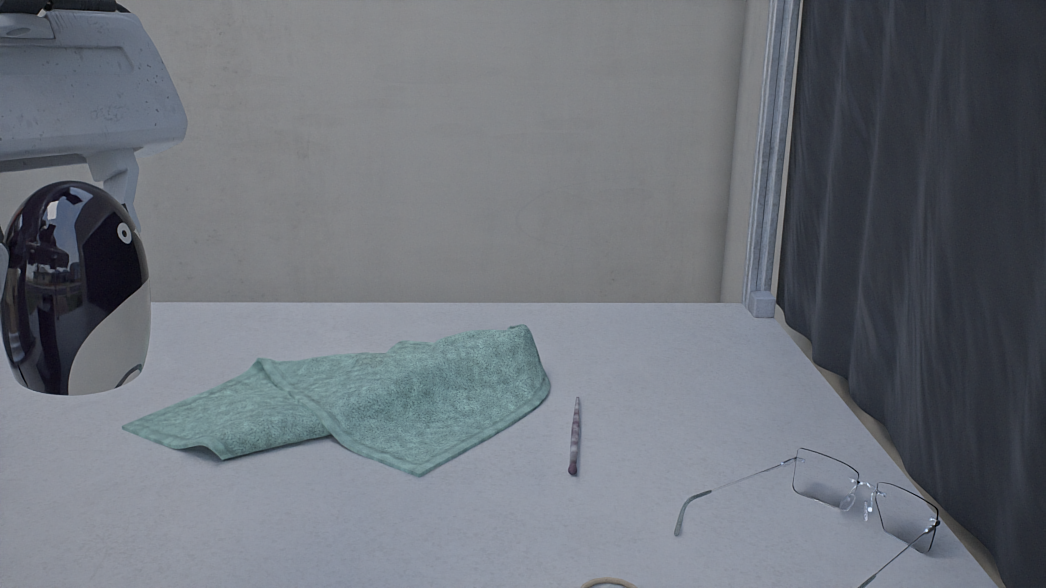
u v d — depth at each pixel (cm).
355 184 177.6
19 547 77.3
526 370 104.9
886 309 98.9
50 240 47.2
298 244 180.7
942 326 85.0
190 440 92.2
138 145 55.0
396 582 74.0
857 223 106.9
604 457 92.9
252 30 168.7
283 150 175.3
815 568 76.7
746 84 169.1
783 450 94.9
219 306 129.5
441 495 85.9
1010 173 76.0
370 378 101.5
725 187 180.1
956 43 83.1
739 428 99.1
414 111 173.9
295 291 183.5
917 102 92.5
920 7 91.7
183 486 86.5
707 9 170.1
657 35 171.2
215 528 80.4
